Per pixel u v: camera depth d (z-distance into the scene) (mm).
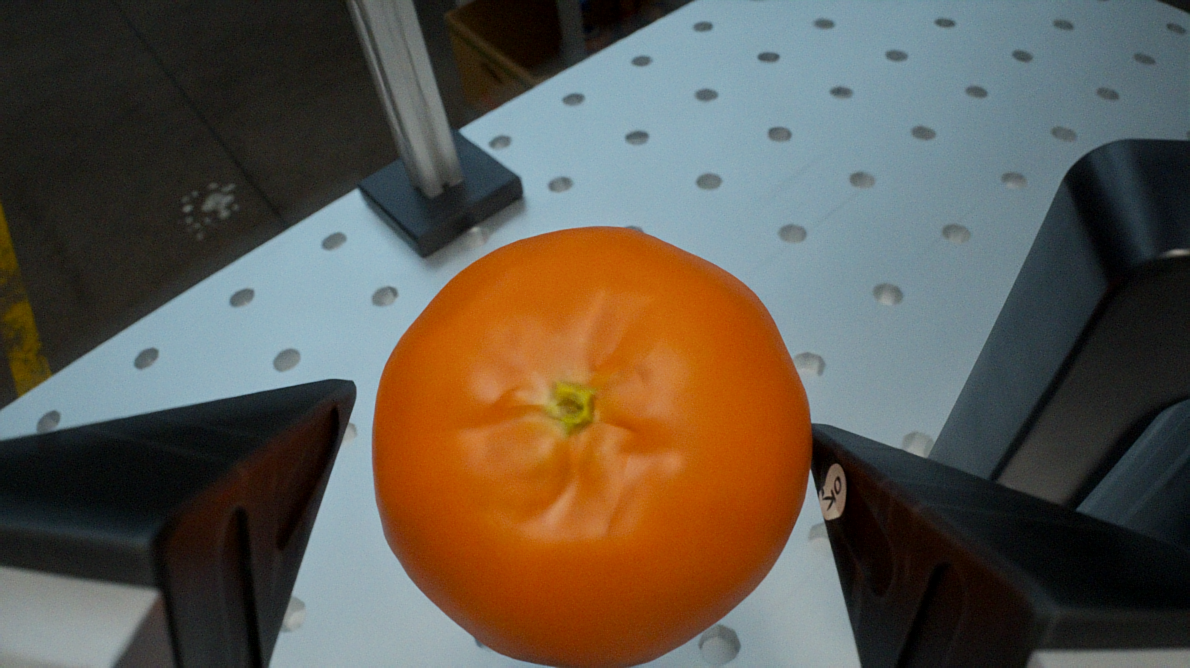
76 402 324
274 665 243
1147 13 427
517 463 91
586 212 362
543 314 96
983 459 125
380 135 1832
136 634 50
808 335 304
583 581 89
